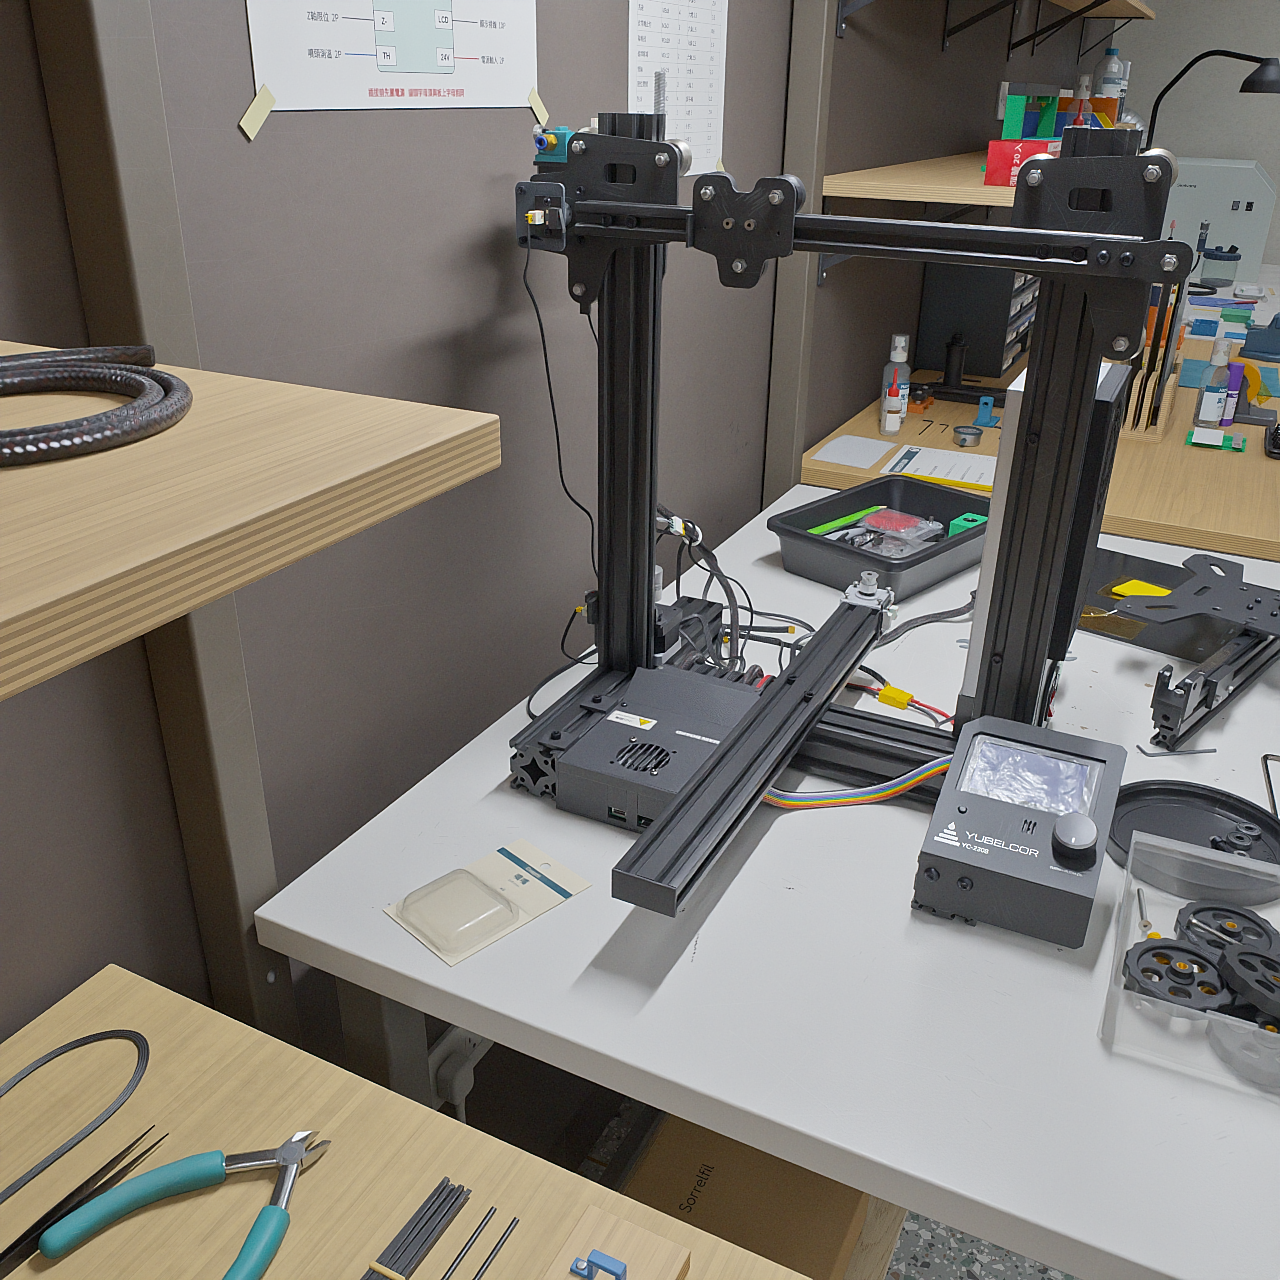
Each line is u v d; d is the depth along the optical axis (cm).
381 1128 56.1
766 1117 57.2
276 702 76.1
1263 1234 51.4
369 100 71.9
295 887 72.9
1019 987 65.7
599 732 82.4
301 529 30.8
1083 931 66.5
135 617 26.4
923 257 66.5
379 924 69.8
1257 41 340.0
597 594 89.8
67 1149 54.3
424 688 91.3
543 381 97.7
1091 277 64.8
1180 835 79.2
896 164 176.5
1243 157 352.7
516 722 92.2
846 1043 61.6
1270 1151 55.5
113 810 65.6
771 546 128.5
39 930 62.6
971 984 65.9
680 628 99.3
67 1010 62.8
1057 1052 61.2
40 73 52.6
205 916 71.9
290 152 67.2
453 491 89.2
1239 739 91.5
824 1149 56.1
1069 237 62.7
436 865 75.2
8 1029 62.1
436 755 94.9
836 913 71.4
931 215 146.0
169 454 33.6
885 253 67.4
